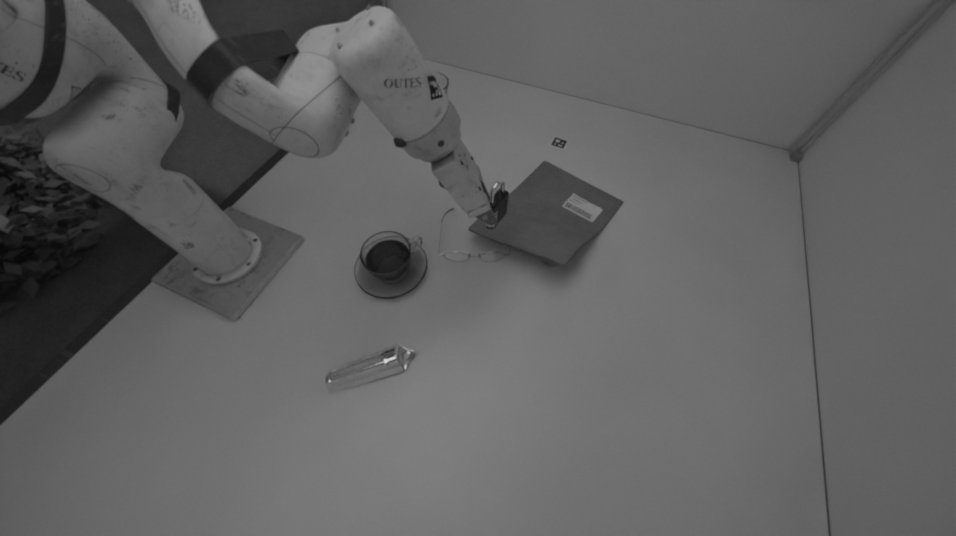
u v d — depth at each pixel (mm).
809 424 545
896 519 407
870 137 658
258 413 548
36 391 565
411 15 1002
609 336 619
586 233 702
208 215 568
